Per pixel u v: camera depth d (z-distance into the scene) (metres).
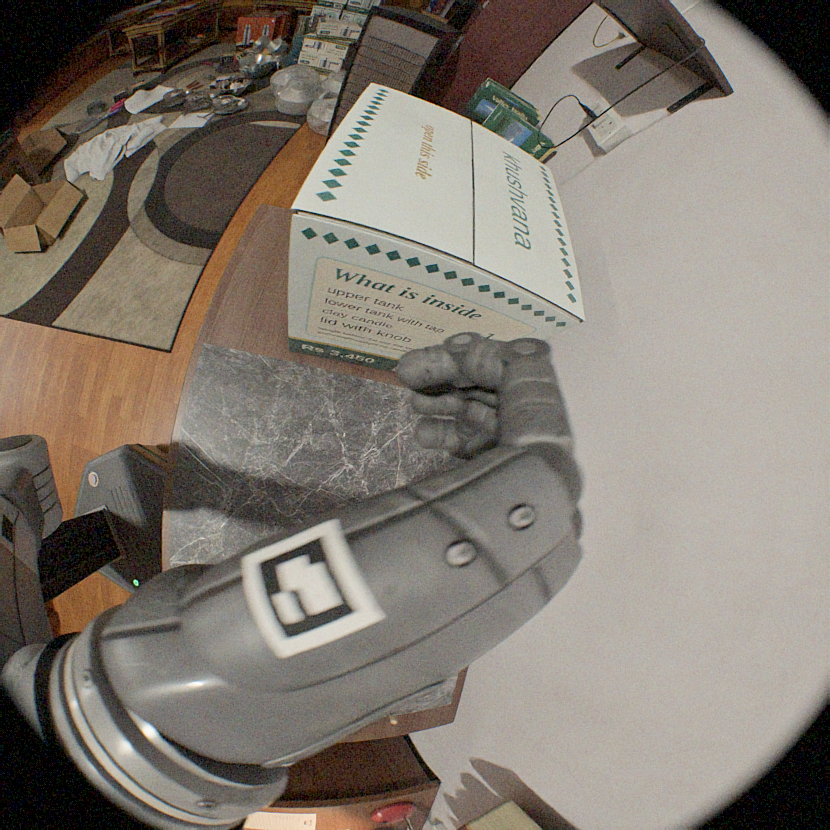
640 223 0.338
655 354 0.320
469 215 0.219
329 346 0.410
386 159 0.194
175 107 0.839
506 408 0.057
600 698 0.228
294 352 0.442
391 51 0.585
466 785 0.306
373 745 0.510
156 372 0.862
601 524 0.352
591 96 0.394
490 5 0.380
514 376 0.062
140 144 0.742
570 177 0.497
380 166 0.191
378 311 0.299
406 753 0.489
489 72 0.742
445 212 0.208
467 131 0.253
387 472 0.477
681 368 0.280
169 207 0.891
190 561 0.322
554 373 0.061
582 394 0.439
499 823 0.130
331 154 0.174
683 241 0.268
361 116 0.193
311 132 1.273
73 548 0.329
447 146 0.230
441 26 0.485
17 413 0.463
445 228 0.205
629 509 0.317
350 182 0.177
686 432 0.264
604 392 0.398
